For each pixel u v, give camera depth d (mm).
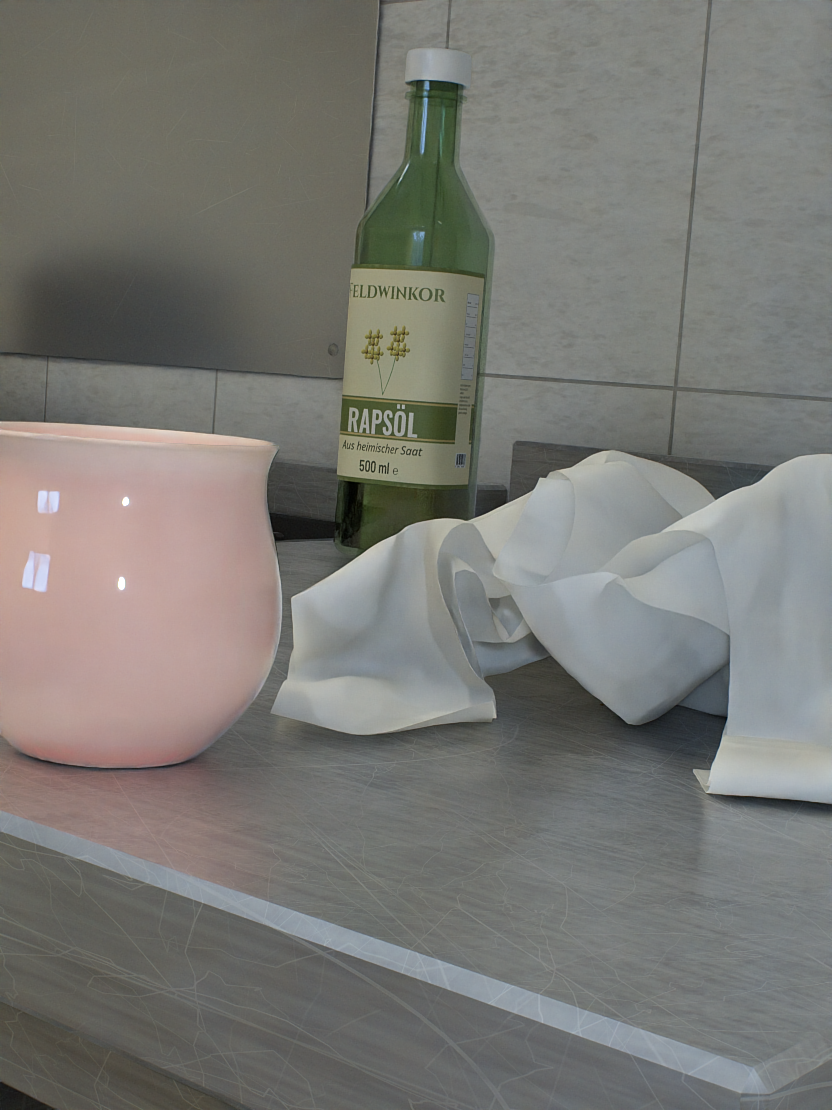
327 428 1251
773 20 1019
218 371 1319
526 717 504
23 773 393
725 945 307
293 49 1254
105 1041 338
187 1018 323
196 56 1316
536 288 1132
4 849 355
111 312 1387
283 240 1266
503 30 1141
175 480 388
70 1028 345
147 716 391
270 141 1271
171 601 386
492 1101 278
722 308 1047
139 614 383
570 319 1116
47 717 391
